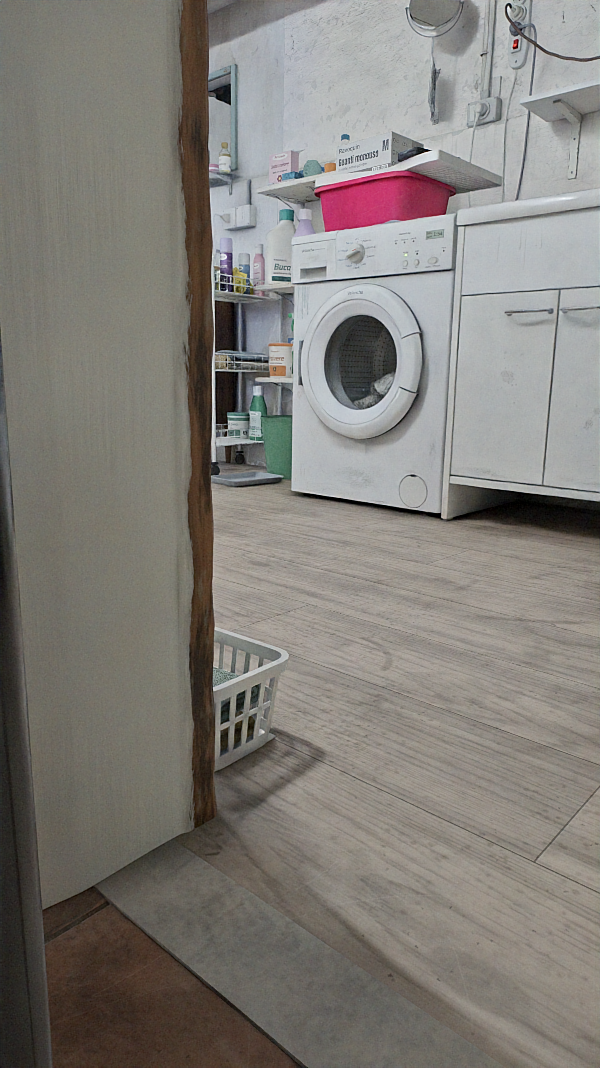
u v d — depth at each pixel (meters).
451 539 1.846
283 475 2.872
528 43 2.266
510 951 0.515
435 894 0.570
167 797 0.620
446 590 1.396
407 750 0.790
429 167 2.057
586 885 0.584
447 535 1.893
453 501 2.090
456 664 1.033
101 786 0.565
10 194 0.446
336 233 2.192
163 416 0.555
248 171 3.133
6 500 0.099
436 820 0.666
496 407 1.927
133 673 0.572
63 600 0.515
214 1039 0.442
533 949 0.517
